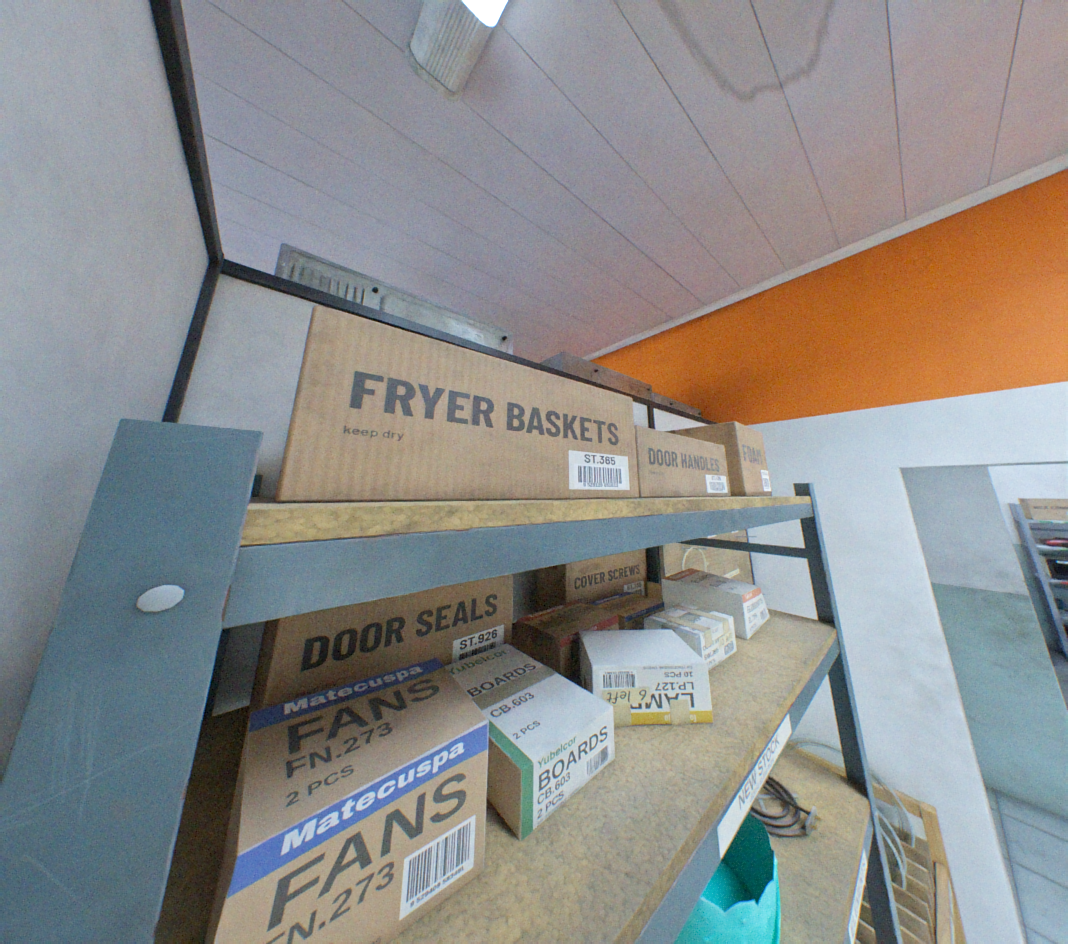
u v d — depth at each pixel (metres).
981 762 1.709
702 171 1.125
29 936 0.081
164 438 0.111
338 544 0.140
